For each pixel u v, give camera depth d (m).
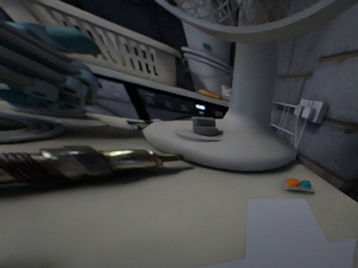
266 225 0.108
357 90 0.383
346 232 0.127
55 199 0.083
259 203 0.130
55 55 0.136
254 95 0.195
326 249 0.102
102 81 0.690
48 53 0.128
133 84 0.878
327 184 0.220
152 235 0.079
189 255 0.075
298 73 0.706
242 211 0.116
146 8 0.859
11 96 0.125
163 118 0.927
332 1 0.099
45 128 0.140
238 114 0.209
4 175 0.074
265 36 0.124
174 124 0.181
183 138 0.154
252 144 0.188
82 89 0.142
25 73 0.118
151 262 0.068
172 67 0.810
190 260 0.073
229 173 0.168
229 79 1.090
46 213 0.075
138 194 0.103
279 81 0.859
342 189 0.520
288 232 0.107
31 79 0.119
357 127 0.403
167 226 0.087
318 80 0.488
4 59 0.108
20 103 0.130
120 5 0.814
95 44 0.152
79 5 0.716
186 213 0.099
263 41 0.130
